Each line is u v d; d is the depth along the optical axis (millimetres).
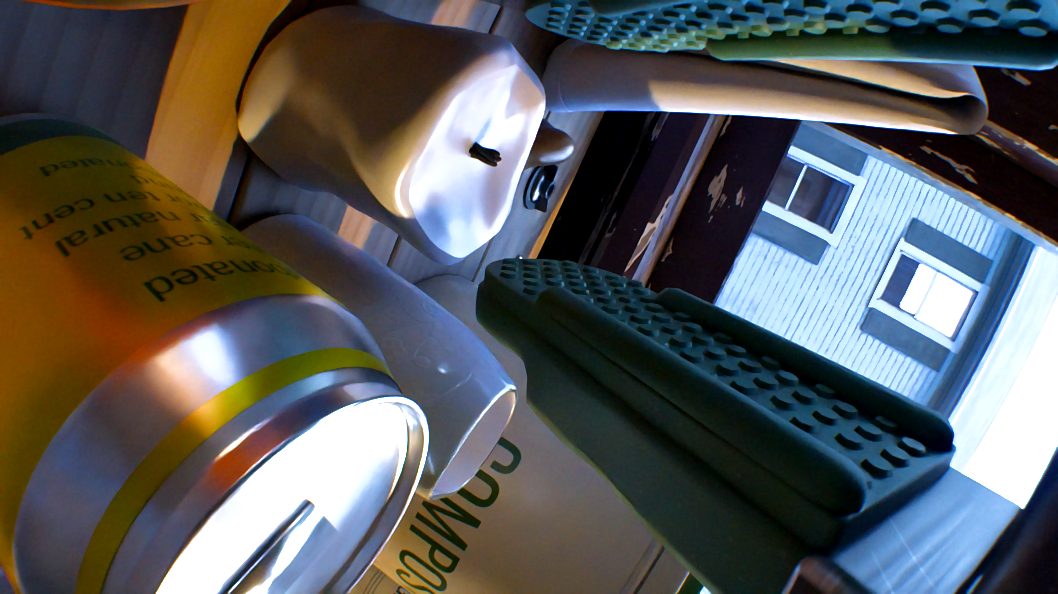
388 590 347
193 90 130
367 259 173
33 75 88
